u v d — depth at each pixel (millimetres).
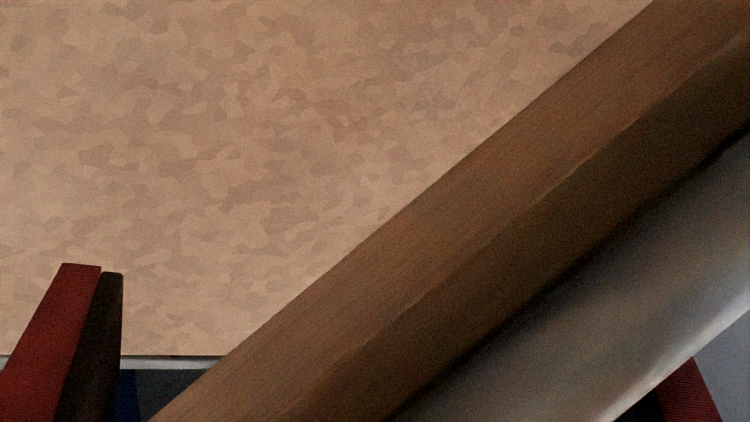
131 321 290
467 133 269
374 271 143
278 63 247
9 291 276
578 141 130
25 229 265
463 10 247
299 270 289
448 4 245
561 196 125
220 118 254
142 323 291
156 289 285
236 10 237
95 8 231
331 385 125
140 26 236
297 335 143
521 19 251
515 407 117
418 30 248
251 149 261
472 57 255
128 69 242
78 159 255
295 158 265
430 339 126
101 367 127
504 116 268
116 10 232
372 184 275
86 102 245
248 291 291
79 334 127
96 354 125
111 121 250
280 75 249
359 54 249
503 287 126
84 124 249
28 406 117
